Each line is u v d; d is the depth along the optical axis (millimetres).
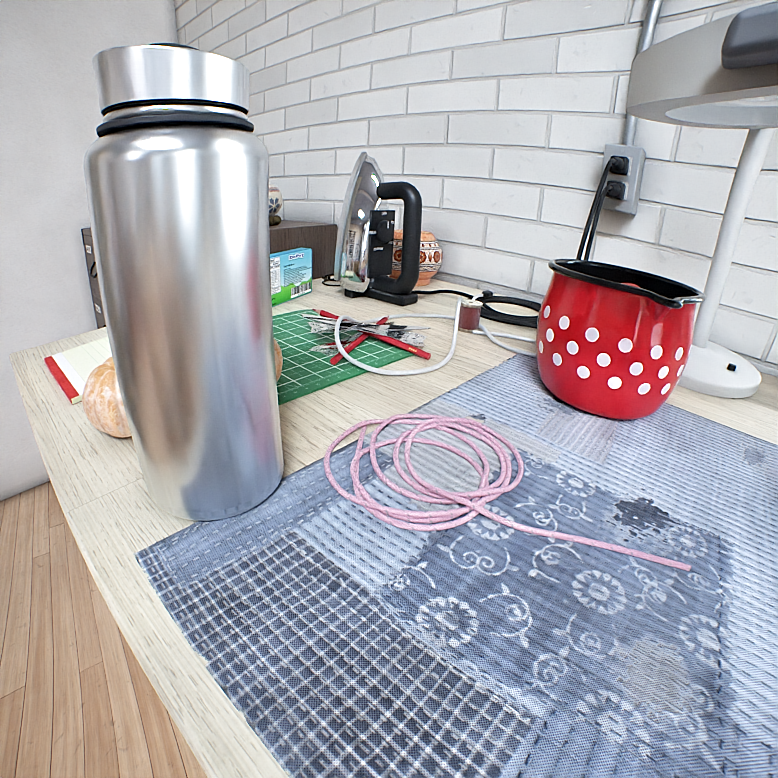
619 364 315
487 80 651
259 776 113
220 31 1057
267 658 154
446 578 200
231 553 204
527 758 120
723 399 414
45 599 955
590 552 215
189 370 181
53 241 1175
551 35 553
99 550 192
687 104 172
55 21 975
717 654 152
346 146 910
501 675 151
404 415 335
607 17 497
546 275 722
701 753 120
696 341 474
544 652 160
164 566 190
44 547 1114
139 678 815
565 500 256
